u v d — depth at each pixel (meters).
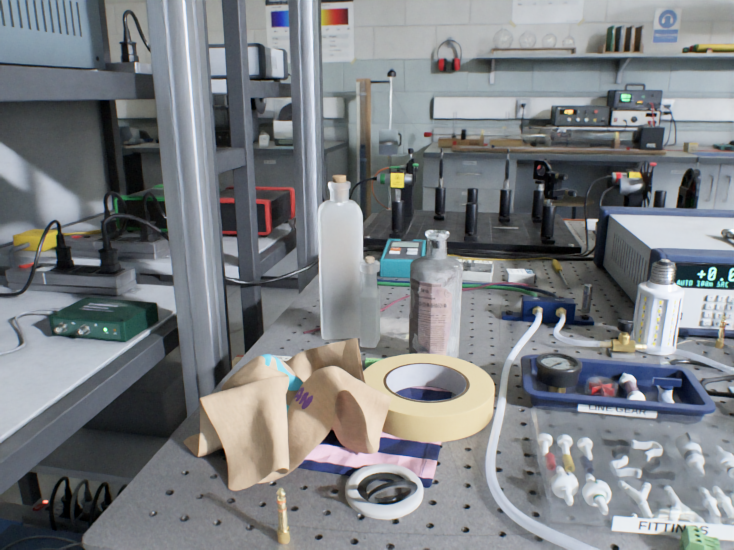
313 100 1.101
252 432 0.466
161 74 0.626
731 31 3.380
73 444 1.349
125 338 0.718
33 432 0.529
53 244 1.176
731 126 3.524
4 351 0.667
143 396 1.348
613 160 3.007
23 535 0.798
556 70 3.618
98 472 1.247
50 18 0.630
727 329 0.724
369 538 0.400
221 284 0.729
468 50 3.679
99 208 1.548
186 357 0.723
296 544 0.395
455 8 3.622
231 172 3.548
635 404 0.531
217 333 0.724
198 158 0.650
